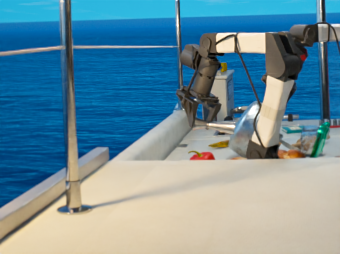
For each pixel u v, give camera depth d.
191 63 1.964
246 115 2.232
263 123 1.801
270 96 1.786
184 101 1.947
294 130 2.811
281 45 1.764
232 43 1.871
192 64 1.963
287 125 3.011
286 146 2.353
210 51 1.911
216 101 1.947
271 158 1.818
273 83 1.771
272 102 1.783
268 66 1.766
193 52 1.963
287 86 1.776
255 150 1.796
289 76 1.801
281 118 1.799
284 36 1.810
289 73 1.764
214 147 2.507
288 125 3.010
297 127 2.877
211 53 1.937
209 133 2.911
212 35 1.906
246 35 1.842
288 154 2.043
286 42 1.806
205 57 1.945
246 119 2.223
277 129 1.802
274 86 1.772
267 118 1.793
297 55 1.801
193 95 1.942
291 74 1.781
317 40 2.048
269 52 1.764
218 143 2.552
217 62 1.936
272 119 1.781
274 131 1.793
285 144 2.354
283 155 2.056
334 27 2.104
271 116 1.783
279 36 1.821
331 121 3.094
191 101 1.901
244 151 2.233
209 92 1.948
